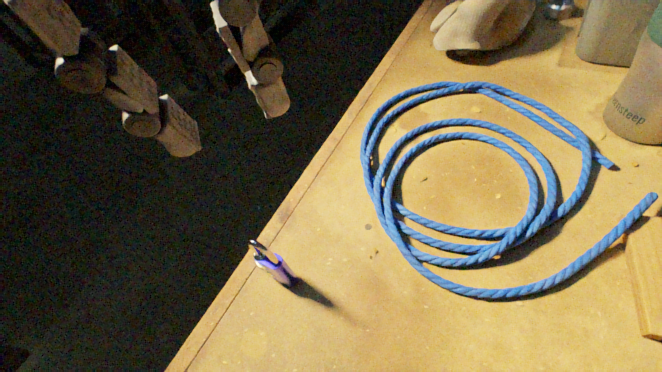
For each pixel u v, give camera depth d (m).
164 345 1.161
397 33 2.067
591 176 0.311
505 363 0.237
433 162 0.357
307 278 0.306
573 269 0.258
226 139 1.774
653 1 0.320
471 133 0.360
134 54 2.638
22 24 2.143
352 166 0.376
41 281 1.441
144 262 1.393
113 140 1.977
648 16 0.332
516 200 0.311
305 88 1.910
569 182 0.312
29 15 0.083
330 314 0.282
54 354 1.222
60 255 1.510
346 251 0.314
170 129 0.129
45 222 1.662
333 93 1.830
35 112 2.381
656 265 0.245
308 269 0.311
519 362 0.236
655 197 0.270
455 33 0.418
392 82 0.453
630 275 0.252
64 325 1.287
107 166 1.837
